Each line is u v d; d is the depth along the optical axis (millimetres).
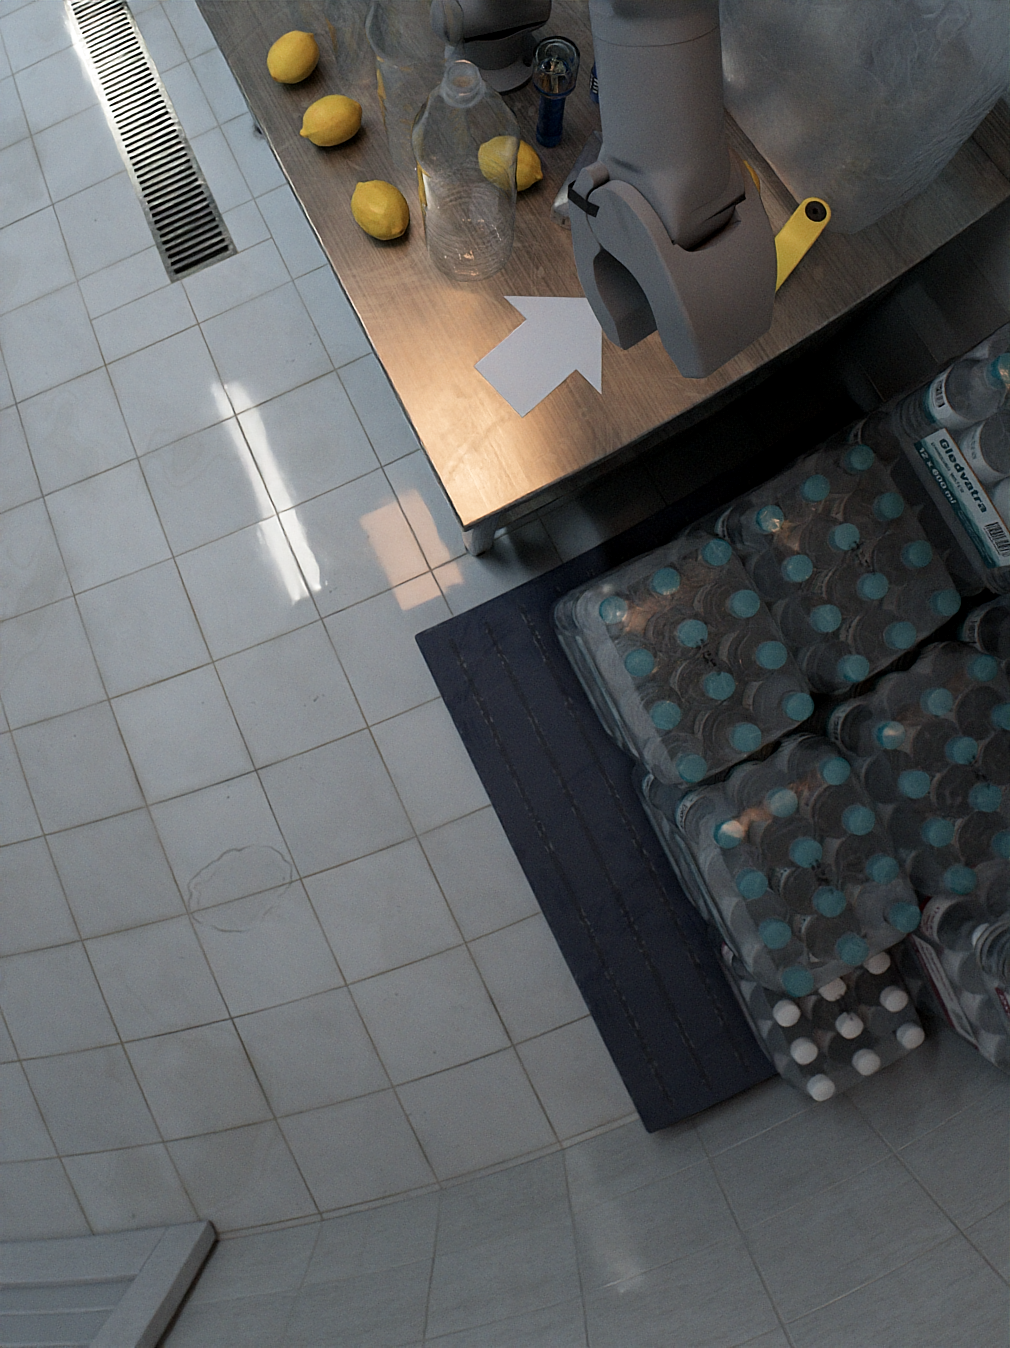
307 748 1318
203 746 1357
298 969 1111
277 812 1269
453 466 787
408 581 1431
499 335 840
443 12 905
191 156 1996
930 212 770
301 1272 705
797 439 1253
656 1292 451
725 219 443
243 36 1107
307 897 1178
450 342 849
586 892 989
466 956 1066
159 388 1734
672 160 420
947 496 744
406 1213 796
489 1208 744
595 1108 863
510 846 1151
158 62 2158
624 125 429
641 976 895
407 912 1129
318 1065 1008
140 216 1949
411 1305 571
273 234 1847
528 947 1050
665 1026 840
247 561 1517
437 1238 709
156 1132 978
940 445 736
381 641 1387
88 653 1488
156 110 2091
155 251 1895
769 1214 499
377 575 1449
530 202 902
